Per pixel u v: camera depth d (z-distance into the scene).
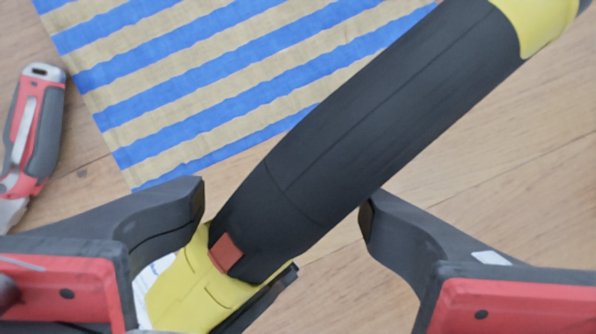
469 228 0.276
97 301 0.062
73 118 0.261
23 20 0.256
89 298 0.062
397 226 0.112
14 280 0.060
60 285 0.060
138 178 0.264
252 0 0.259
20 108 0.240
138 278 0.270
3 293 0.058
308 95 0.264
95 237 0.085
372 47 0.264
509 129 0.272
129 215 0.097
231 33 0.260
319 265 0.274
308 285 0.275
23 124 0.238
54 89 0.244
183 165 0.264
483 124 0.271
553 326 0.067
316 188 0.101
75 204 0.265
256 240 0.111
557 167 0.275
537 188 0.276
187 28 0.259
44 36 0.257
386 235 0.116
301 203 0.103
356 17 0.262
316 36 0.262
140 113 0.261
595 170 0.276
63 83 0.250
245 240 0.112
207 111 0.263
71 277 0.060
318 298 0.276
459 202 0.274
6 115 0.259
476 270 0.069
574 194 0.277
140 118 0.262
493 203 0.275
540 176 0.275
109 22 0.256
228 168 0.267
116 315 0.067
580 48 0.270
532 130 0.273
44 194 0.264
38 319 0.064
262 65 0.262
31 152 0.241
